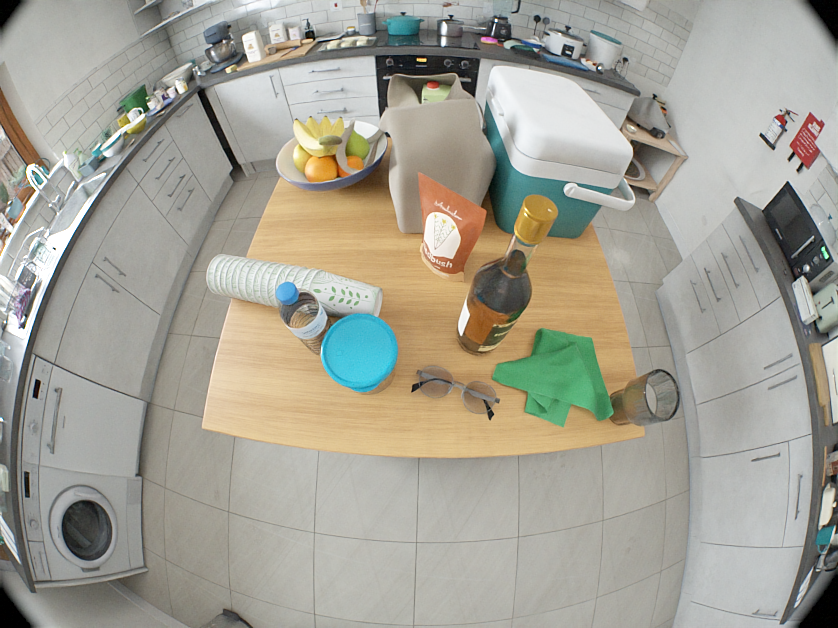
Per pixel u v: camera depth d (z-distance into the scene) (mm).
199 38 1273
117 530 680
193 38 1253
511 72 500
